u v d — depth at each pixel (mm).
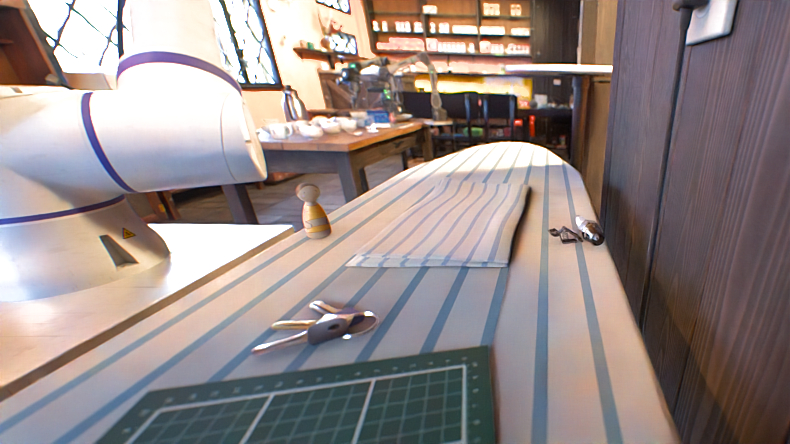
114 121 501
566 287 296
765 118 217
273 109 4037
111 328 449
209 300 265
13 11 1941
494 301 274
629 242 570
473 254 332
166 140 530
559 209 485
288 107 1928
